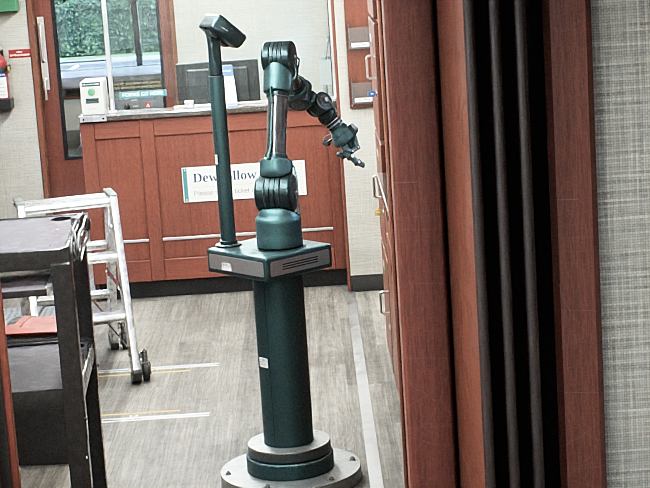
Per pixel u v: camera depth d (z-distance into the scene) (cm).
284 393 567.3
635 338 109.5
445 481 121.5
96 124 862.6
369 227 860.2
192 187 869.4
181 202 871.3
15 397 456.2
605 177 107.6
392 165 117.5
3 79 992.7
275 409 569.0
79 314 511.1
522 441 112.6
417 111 116.6
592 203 106.7
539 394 107.4
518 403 113.0
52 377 472.5
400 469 585.3
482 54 107.4
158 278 877.5
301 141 866.3
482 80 108.2
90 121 860.3
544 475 108.6
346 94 847.7
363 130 851.1
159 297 882.7
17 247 458.3
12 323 615.8
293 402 568.3
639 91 106.6
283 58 564.4
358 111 849.3
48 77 1012.7
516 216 108.4
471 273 108.6
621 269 108.7
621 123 107.0
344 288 875.5
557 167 106.2
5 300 899.8
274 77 564.1
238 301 861.4
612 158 107.4
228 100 865.5
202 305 857.7
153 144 864.7
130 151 866.1
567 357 108.5
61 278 451.0
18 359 495.0
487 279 112.3
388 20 115.5
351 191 856.7
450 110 112.7
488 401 107.4
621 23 105.8
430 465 121.3
